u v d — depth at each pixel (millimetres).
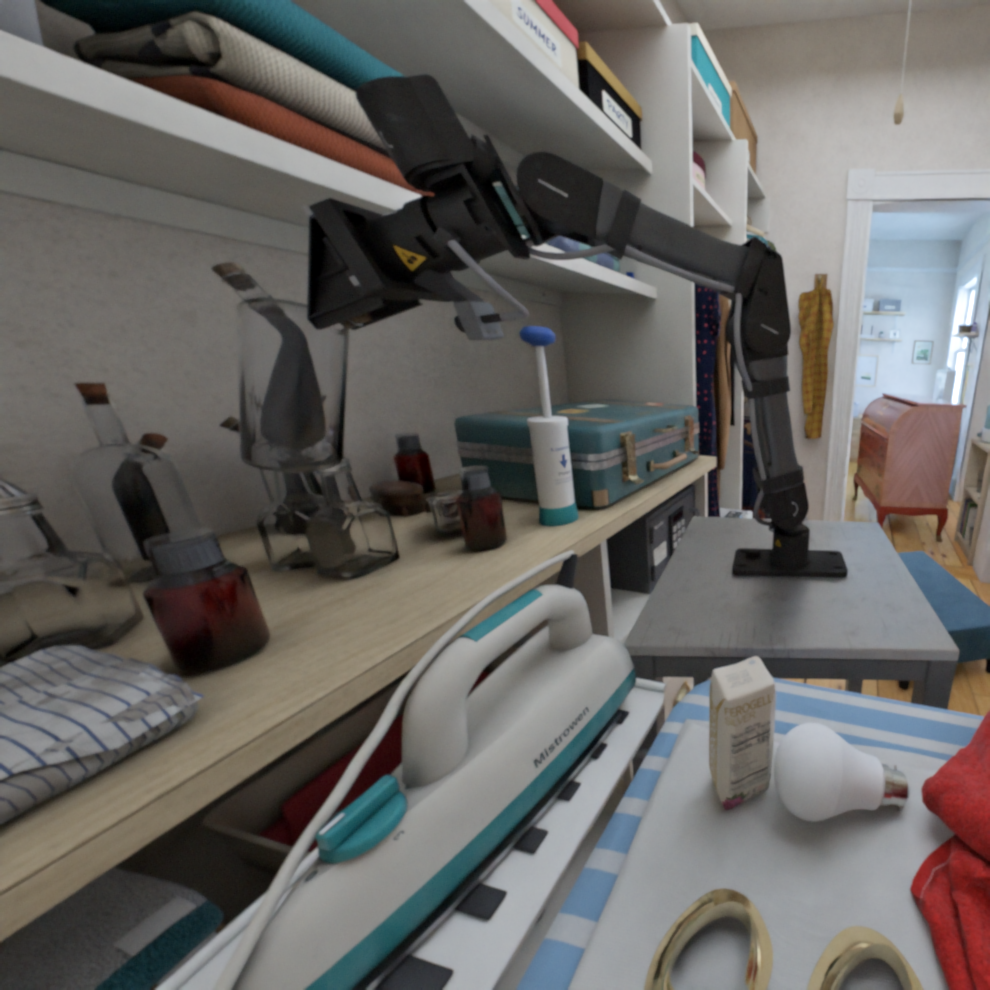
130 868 549
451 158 337
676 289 1171
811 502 2423
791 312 2157
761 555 664
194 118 364
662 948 223
